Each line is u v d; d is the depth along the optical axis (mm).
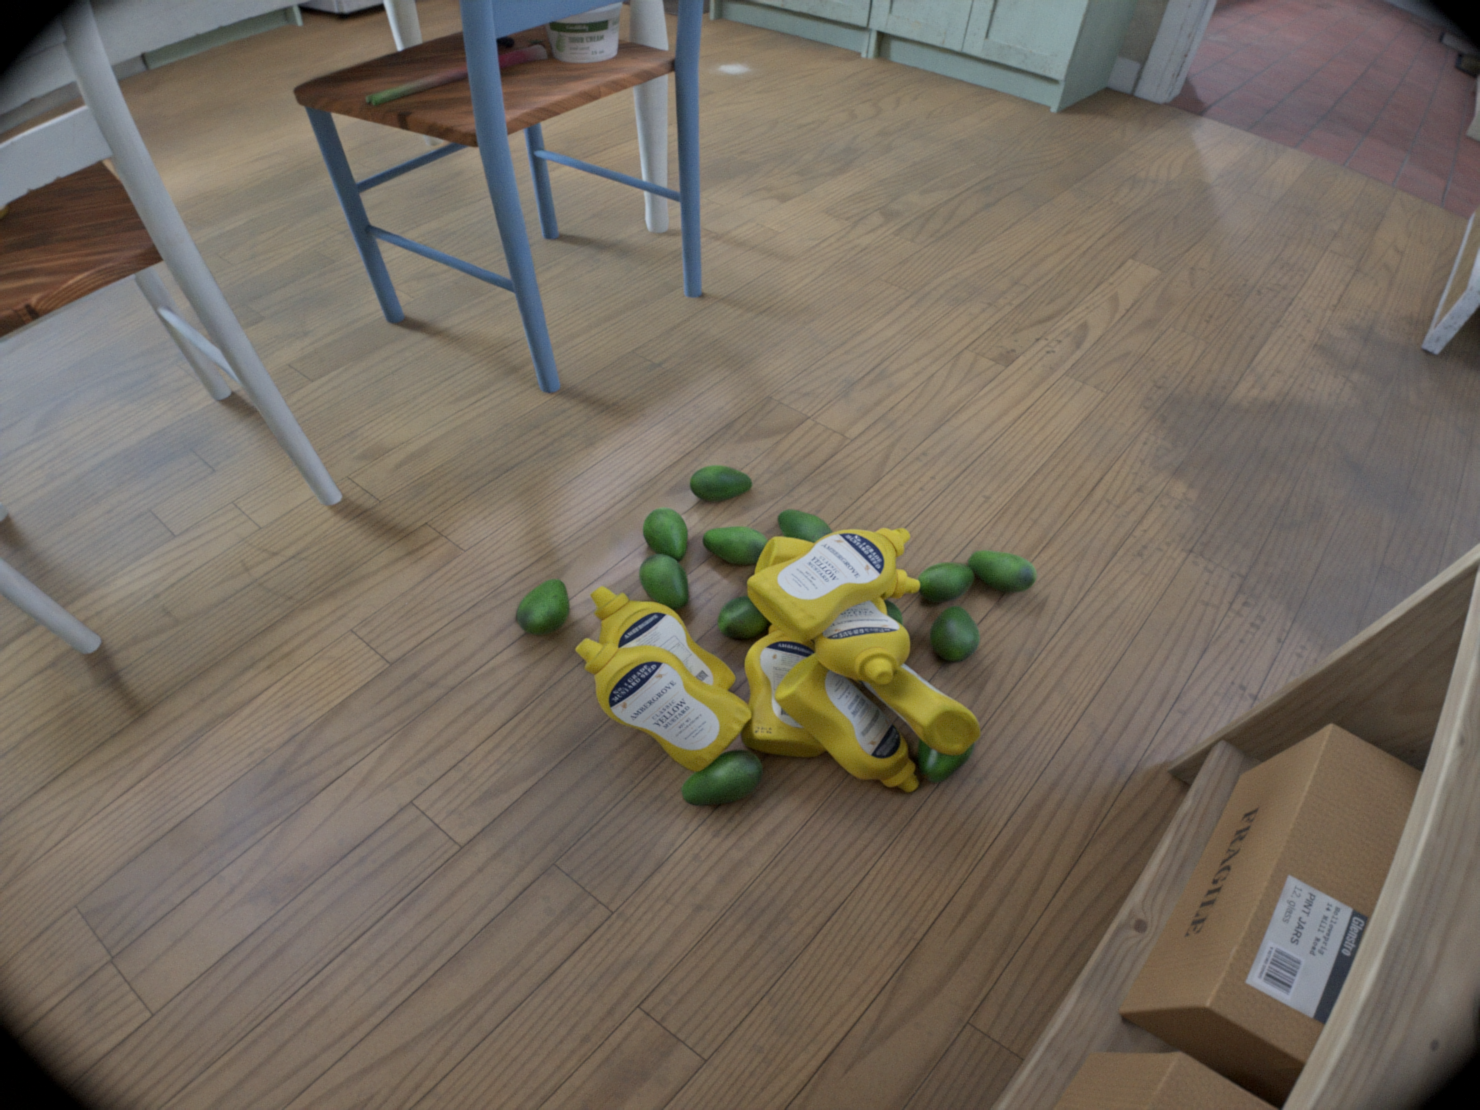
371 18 2581
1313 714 677
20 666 896
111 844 768
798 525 1024
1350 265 1665
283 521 1064
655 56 1079
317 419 1197
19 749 826
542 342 1166
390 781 837
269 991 691
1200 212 1772
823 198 1704
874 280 1497
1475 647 420
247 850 778
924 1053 687
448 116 923
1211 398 1313
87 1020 649
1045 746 893
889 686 818
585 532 1071
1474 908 321
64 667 900
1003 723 910
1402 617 554
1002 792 856
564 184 1711
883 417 1244
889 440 1211
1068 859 809
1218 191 1859
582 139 1869
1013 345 1381
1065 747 893
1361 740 621
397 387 1250
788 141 1896
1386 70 2924
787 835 818
